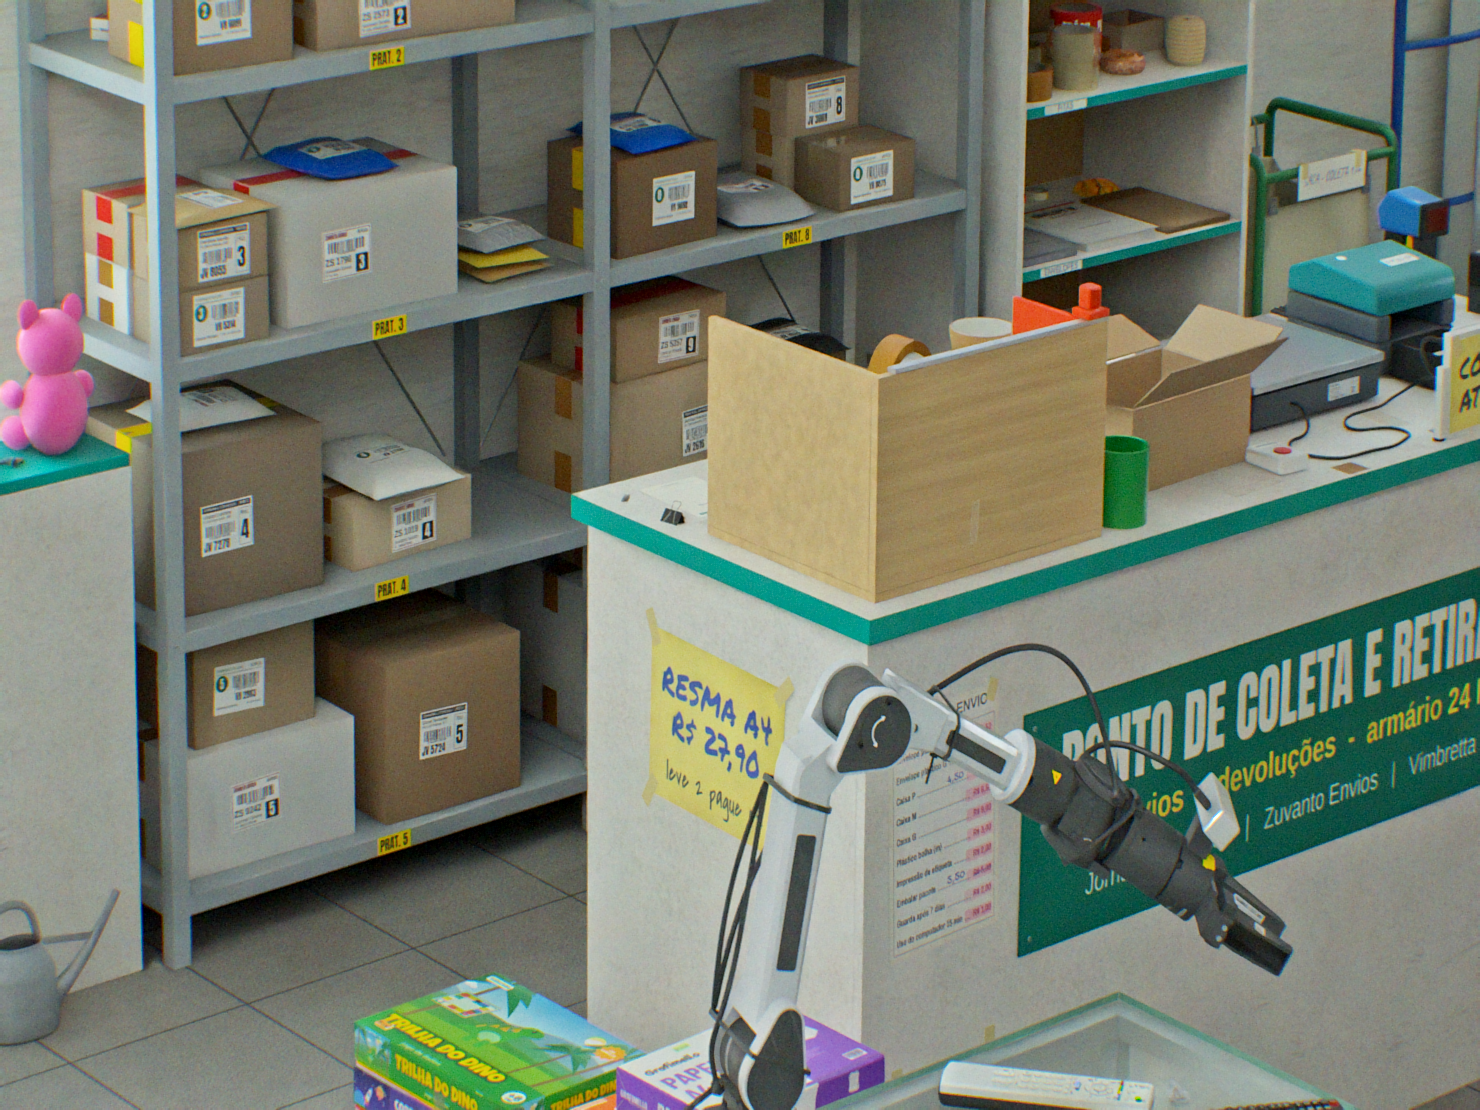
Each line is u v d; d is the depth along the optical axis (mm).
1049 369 6083
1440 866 6839
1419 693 6719
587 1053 6182
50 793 7124
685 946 6328
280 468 7336
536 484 7952
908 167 8129
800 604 5990
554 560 8050
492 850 7805
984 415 6015
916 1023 6116
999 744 4017
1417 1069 6894
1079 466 6159
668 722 6282
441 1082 6126
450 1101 6116
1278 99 9199
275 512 7346
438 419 8007
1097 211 8635
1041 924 6244
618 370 7832
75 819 7166
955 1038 6175
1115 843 4090
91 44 7241
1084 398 6141
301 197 7252
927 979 6115
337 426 7857
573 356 7909
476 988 6378
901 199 8133
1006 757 4021
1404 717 6705
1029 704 6151
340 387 7846
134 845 7254
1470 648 6782
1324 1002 6709
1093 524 6200
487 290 7522
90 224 7283
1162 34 8718
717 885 6249
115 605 7141
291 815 7478
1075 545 6181
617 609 6339
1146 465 6238
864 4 8501
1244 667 6436
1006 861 6178
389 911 7549
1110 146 8924
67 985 7113
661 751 6305
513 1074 6116
